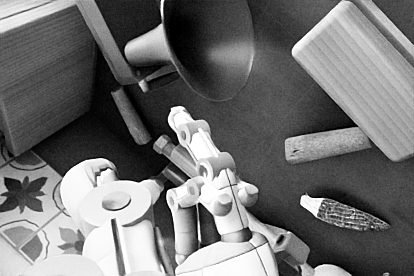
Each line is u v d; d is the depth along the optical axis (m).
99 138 0.522
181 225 0.262
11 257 0.396
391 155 0.235
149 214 0.088
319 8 0.248
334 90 0.231
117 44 0.297
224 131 0.380
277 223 0.420
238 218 0.228
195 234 0.269
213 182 0.231
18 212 0.422
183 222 0.262
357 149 0.277
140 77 0.315
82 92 0.462
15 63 0.330
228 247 0.222
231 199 0.220
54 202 0.443
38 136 0.445
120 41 0.299
